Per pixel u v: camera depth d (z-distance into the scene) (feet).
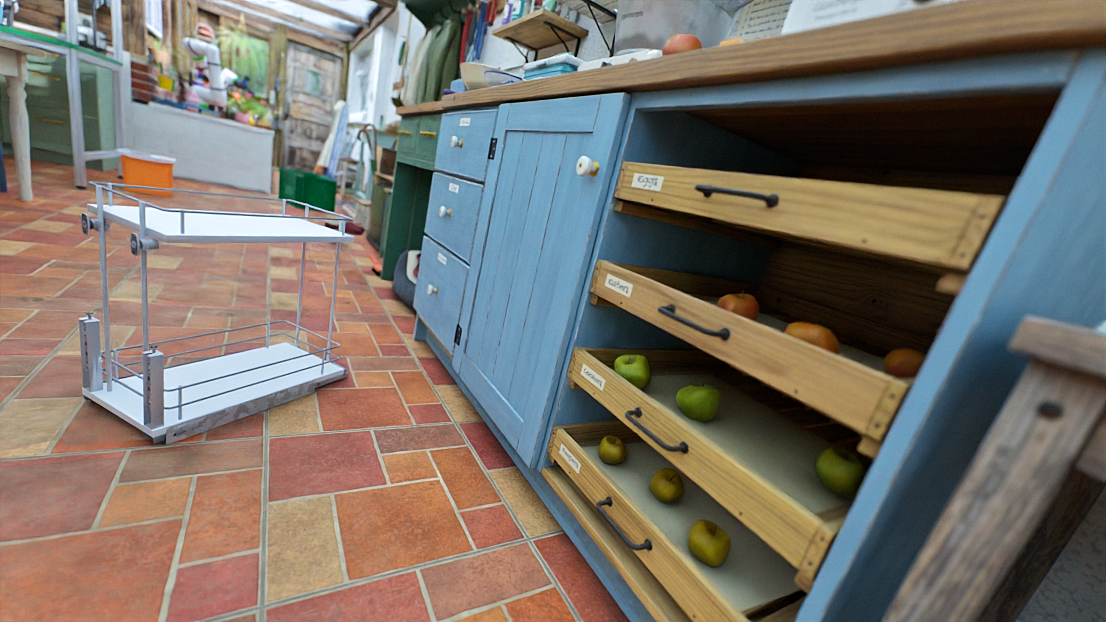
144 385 2.914
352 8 17.400
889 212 1.438
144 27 12.671
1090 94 1.102
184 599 2.122
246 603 2.162
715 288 3.266
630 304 2.435
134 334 4.343
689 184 2.128
